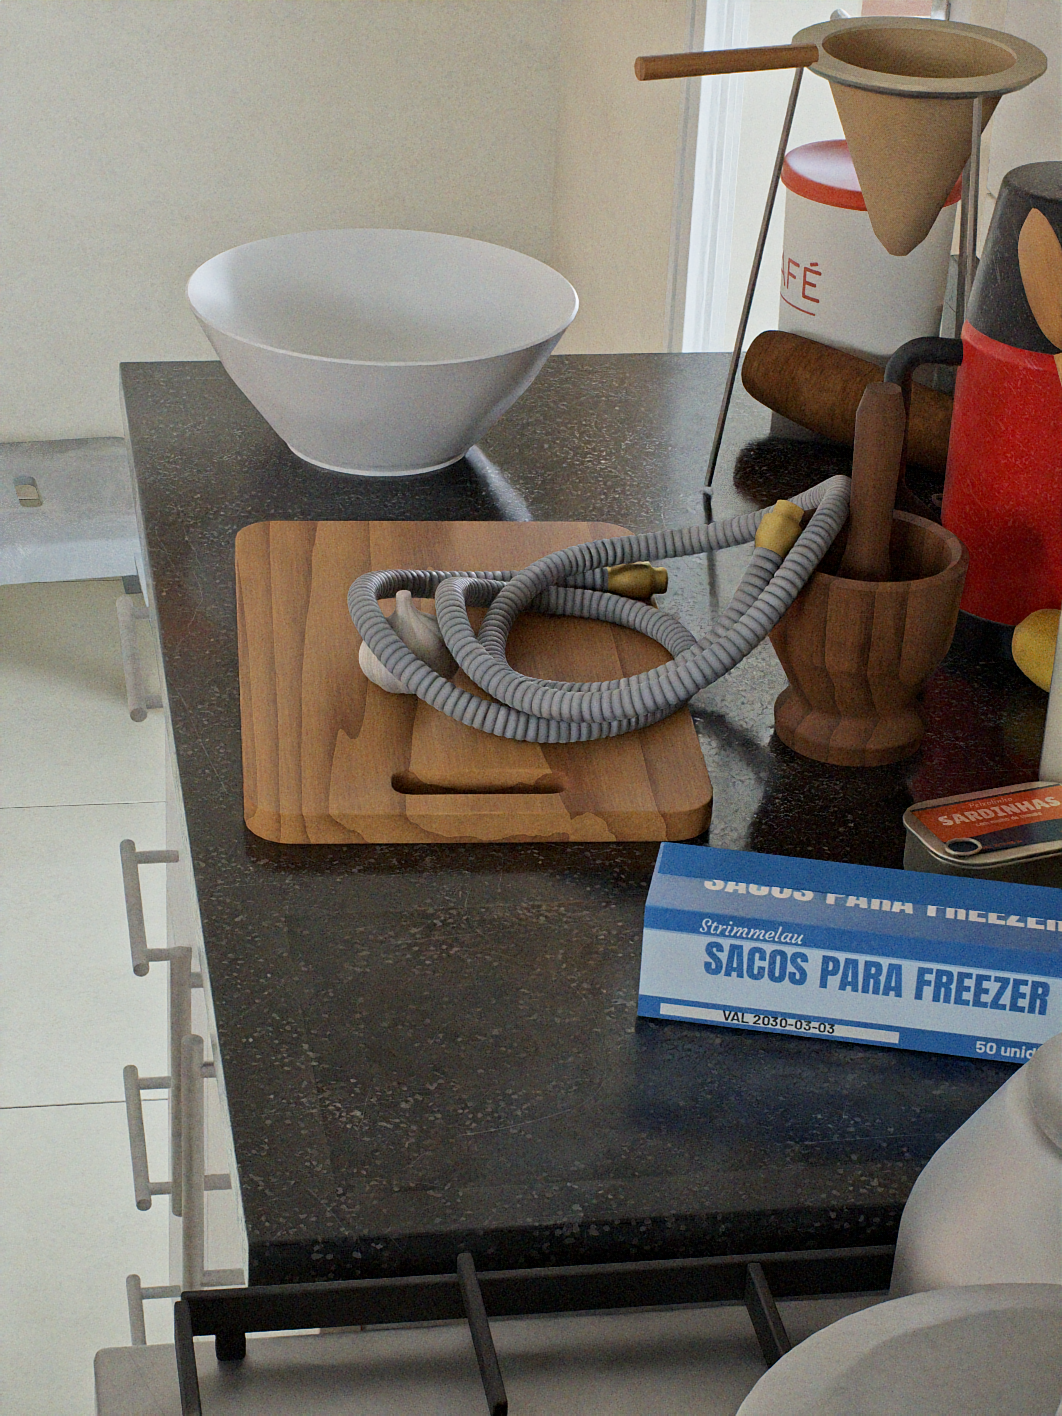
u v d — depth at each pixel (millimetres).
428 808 1622
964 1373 965
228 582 1890
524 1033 1475
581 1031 1478
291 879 1588
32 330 3910
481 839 1628
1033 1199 1159
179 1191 1715
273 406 2004
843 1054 1471
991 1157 1183
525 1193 1365
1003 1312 993
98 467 3745
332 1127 1401
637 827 1633
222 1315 1294
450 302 2147
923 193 1916
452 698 1678
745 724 1759
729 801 1680
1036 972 1447
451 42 3832
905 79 1850
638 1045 1470
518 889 1590
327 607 1824
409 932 1549
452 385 1965
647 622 1800
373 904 1571
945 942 1448
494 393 1996
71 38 3754
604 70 3599
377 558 1886
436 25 3819
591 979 1519
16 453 3771
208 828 1630
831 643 1680
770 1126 1417
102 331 3925
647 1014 1489
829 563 1755
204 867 1595
